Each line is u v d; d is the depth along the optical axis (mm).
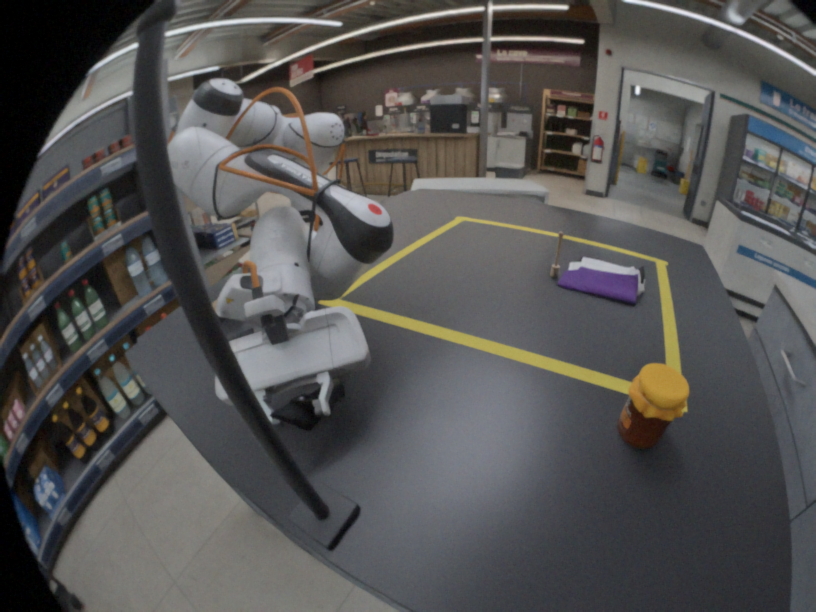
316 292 469
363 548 297
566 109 5794
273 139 553
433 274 746
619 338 579
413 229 991
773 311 751
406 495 348
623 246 959
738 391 476
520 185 1777
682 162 8830
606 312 646
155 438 1213
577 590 267
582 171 6246
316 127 586
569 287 710
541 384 486
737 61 2475
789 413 569
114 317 1023
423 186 1696
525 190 1679
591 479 365
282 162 362
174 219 110
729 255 2027
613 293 681
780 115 2639
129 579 644
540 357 532
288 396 451
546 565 289
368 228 400
